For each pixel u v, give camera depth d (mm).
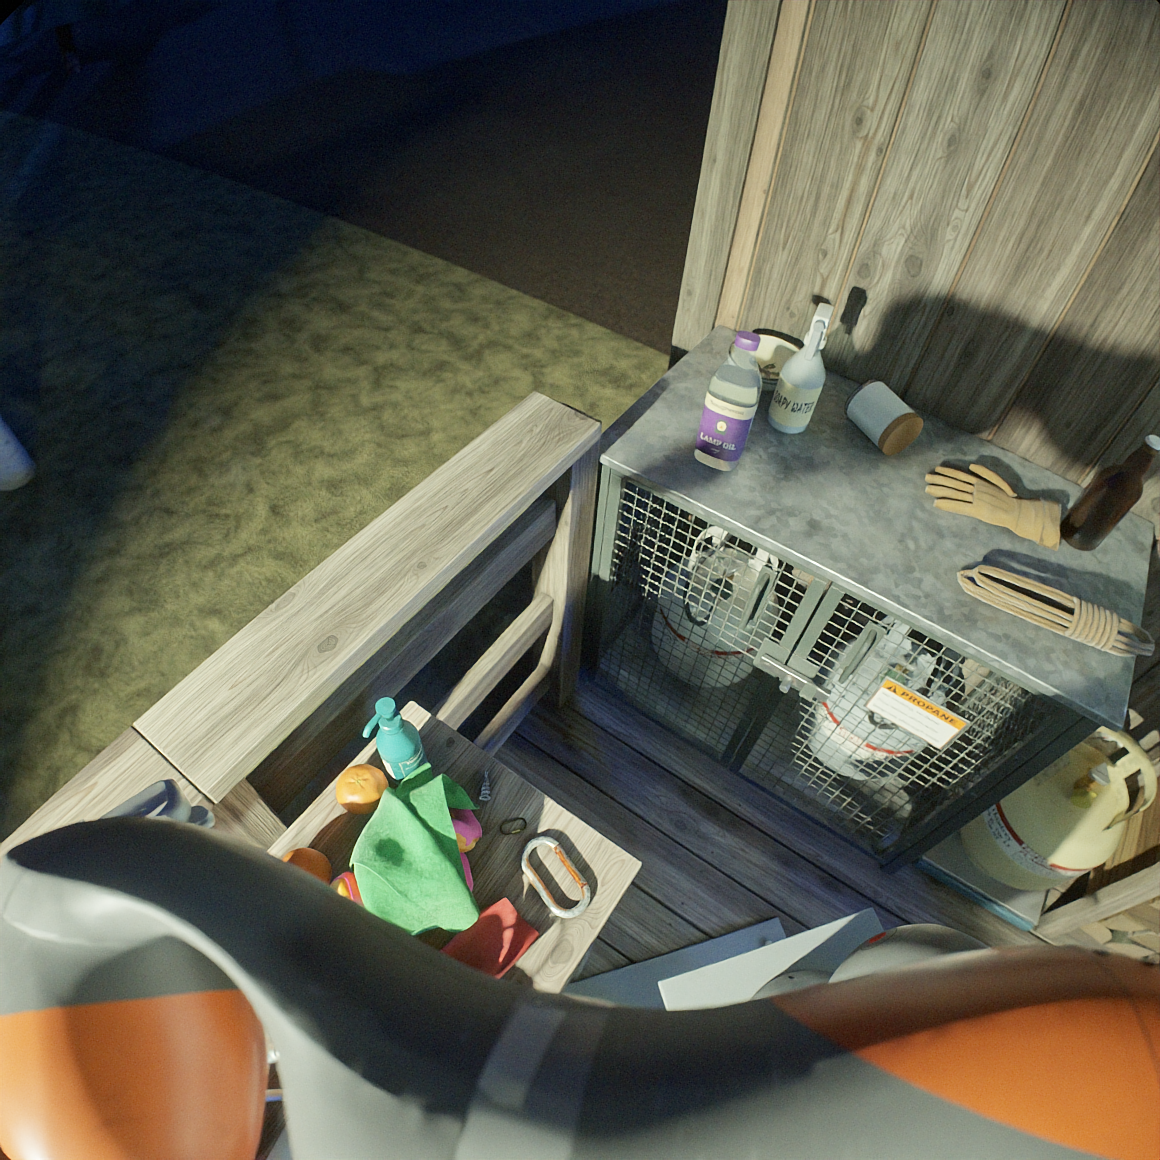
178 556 2127
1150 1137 161
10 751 1697
